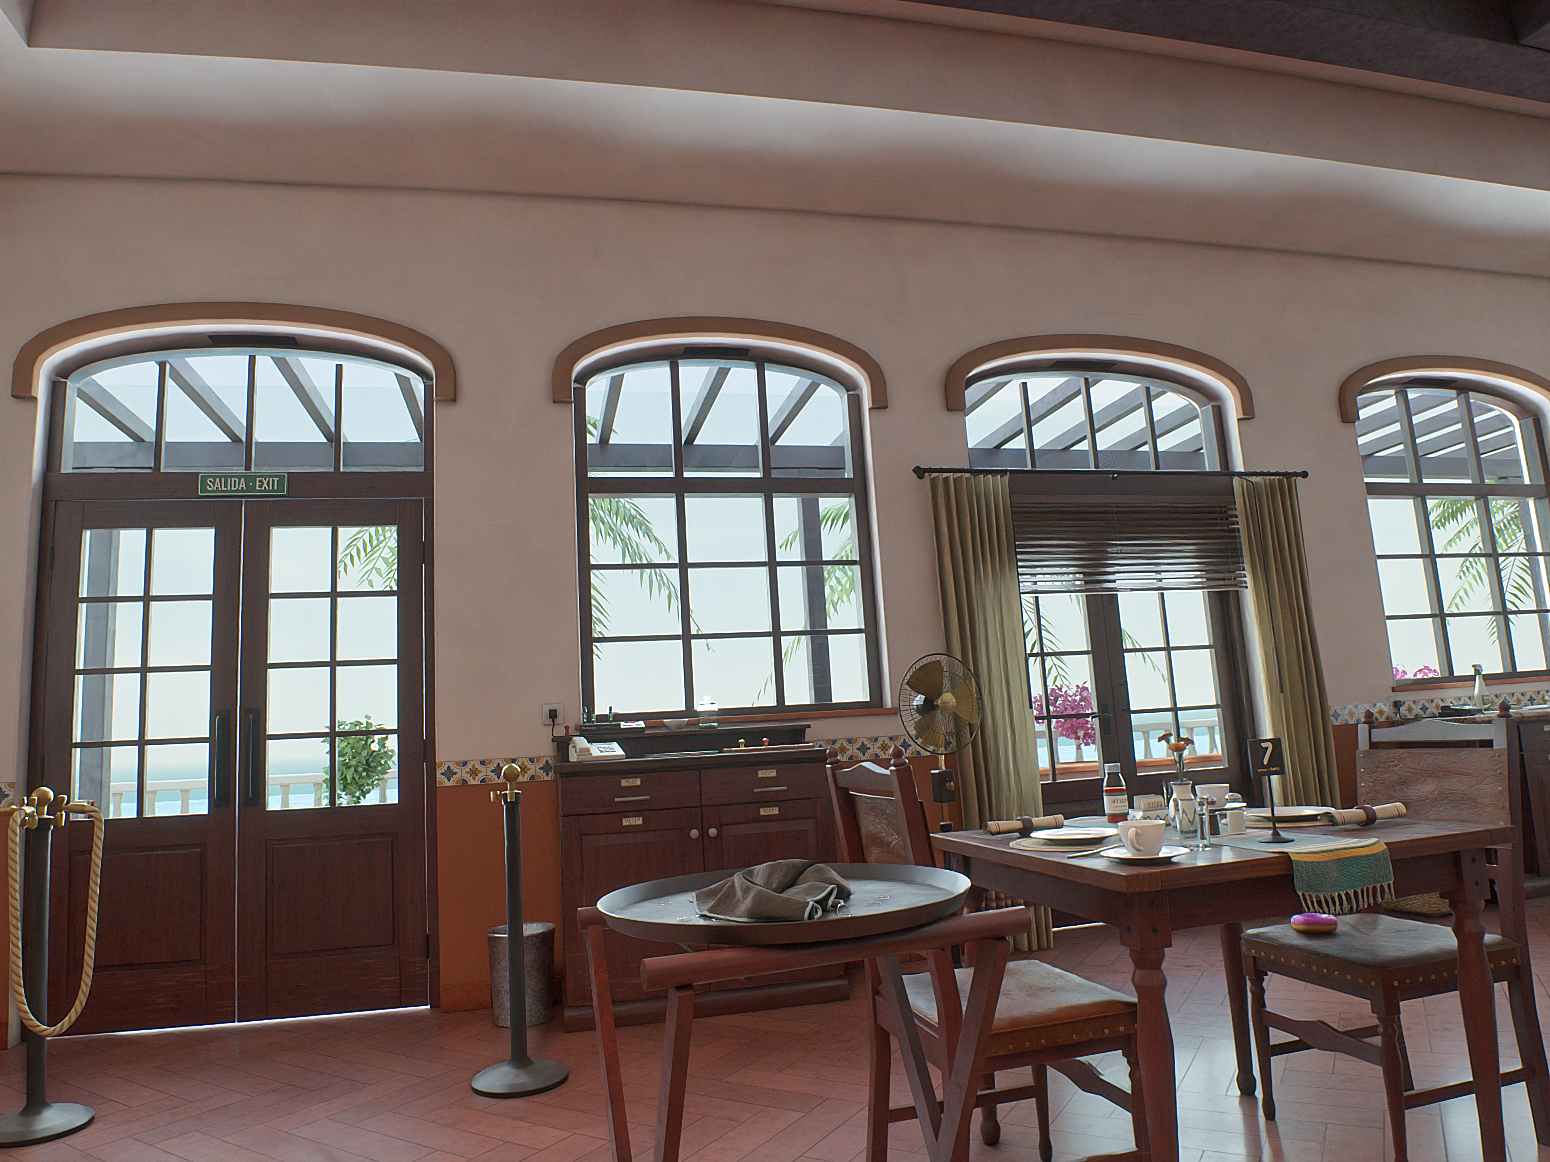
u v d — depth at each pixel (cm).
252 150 403.0
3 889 359.6
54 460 398.7
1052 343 497.5
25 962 364.7
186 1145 256.1
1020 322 501.1
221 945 381.7
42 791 282.7
